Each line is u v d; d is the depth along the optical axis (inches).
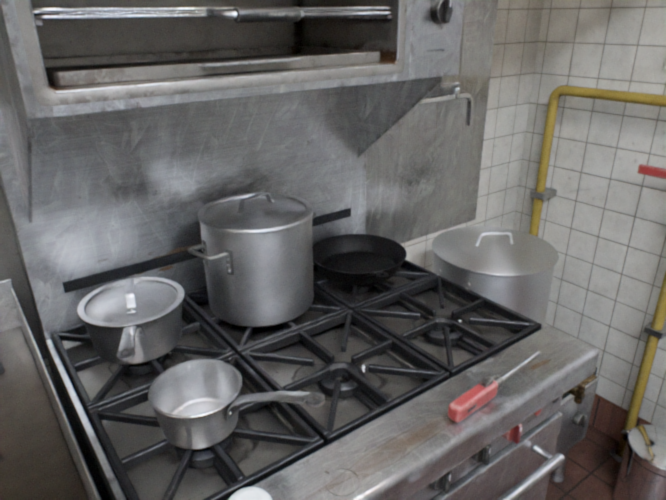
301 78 37.90
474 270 58.91
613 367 79.94
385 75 42.30
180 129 47.65
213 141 49.86
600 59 70.43
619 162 71.76
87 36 41.81
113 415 36.79
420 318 51.99
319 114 55.84
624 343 77.58
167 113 46.52
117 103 31.27
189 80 33.36
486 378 37.43
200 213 46.74
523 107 79.72
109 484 32.28
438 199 74.95
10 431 34.44
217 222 45.18
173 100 33.13
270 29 50.55
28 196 38.58
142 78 32.69
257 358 43.23
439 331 49.84
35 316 47.76
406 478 32.00
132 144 45.61
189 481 34.13
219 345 44.92
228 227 43.59
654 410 76.43
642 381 73.37
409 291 53.29
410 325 50.85
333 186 60.03
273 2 49.87
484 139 76.77
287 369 44.77
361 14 39.64
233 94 35.32
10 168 40.84
